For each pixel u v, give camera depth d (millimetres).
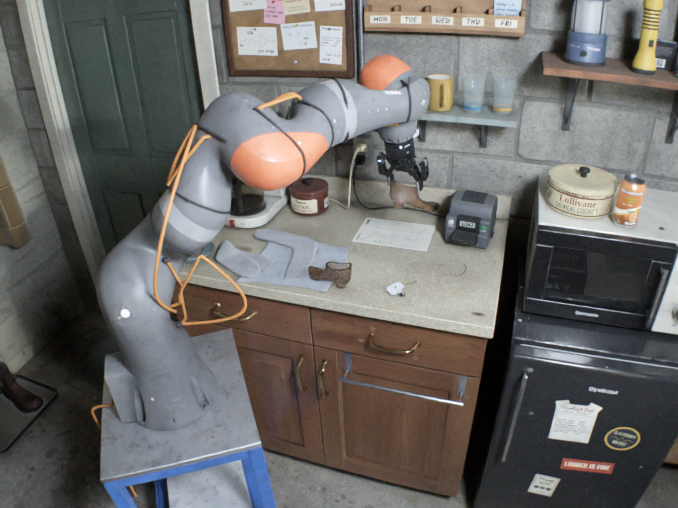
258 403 1732
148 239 1039
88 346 2552
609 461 1292
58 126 2168
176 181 905
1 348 2273
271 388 1662
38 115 2182
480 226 1479
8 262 2271
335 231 1653
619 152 1453
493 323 1225
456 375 1362
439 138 1633
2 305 2260
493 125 1404
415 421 1514
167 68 1901
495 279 1384
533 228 1376
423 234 1612
